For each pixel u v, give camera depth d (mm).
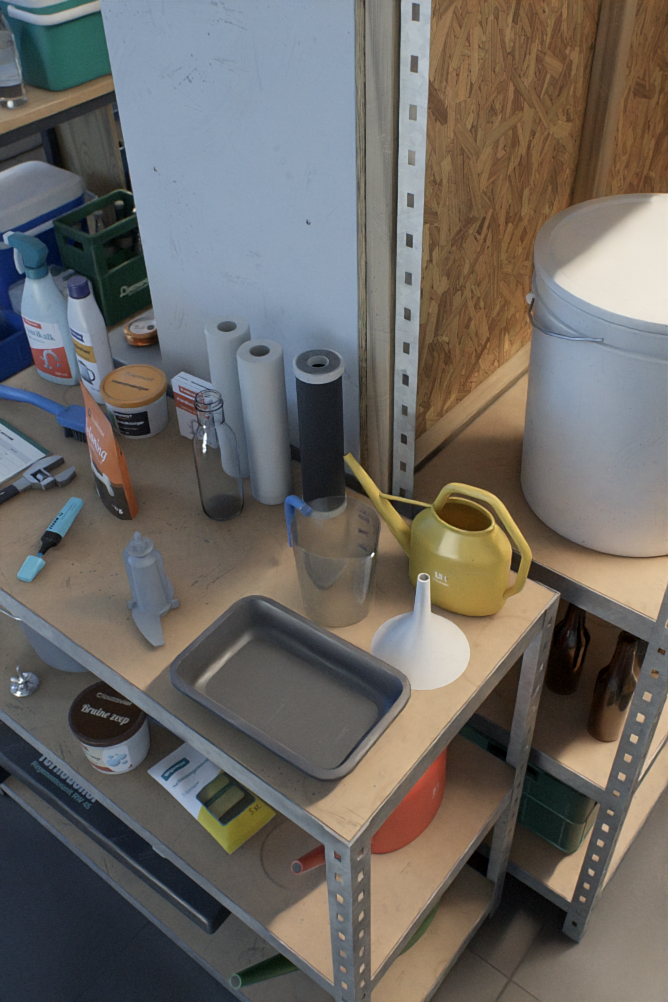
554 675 1654
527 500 1384
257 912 1390
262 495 1390
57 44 2626
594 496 1251
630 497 1228
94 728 1509
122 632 1229
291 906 1396
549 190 1516
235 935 1759
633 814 1869
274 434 1316
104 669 1198
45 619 1249
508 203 1424
